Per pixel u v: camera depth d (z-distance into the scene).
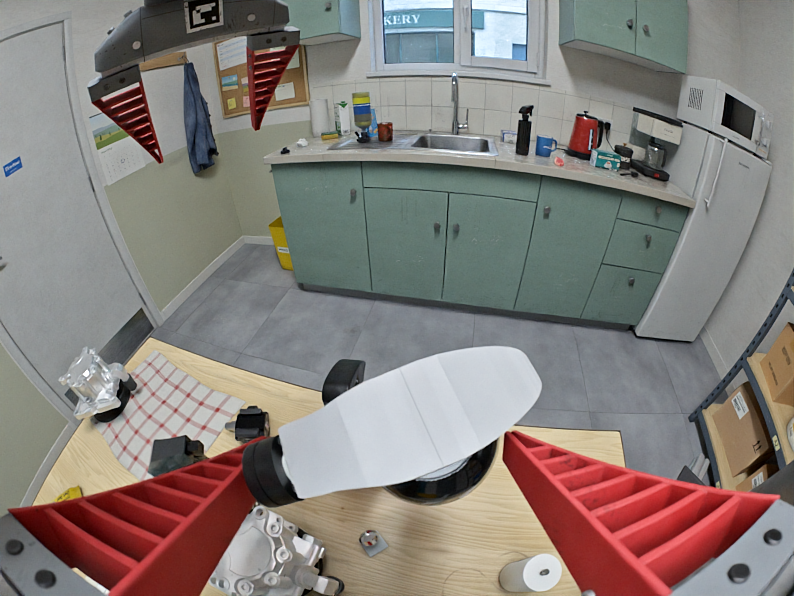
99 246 1.256
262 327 1.761
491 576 0.293
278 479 0.062
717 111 0.717
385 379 0.075
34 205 0.800
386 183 1.398
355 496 0.405
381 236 1.579
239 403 0.534
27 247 0.798
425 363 0.078
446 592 0.282
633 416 1.146
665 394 1.197
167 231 1.757
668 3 0.635
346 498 0.402
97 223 1.218
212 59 1.638
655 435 1.038
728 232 0.962
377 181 1.402
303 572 0.252
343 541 0.347
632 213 1.146
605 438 0.436
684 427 1.021
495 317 1.762
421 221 1.474
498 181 1.260
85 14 0.628
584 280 1.422
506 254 1.462
